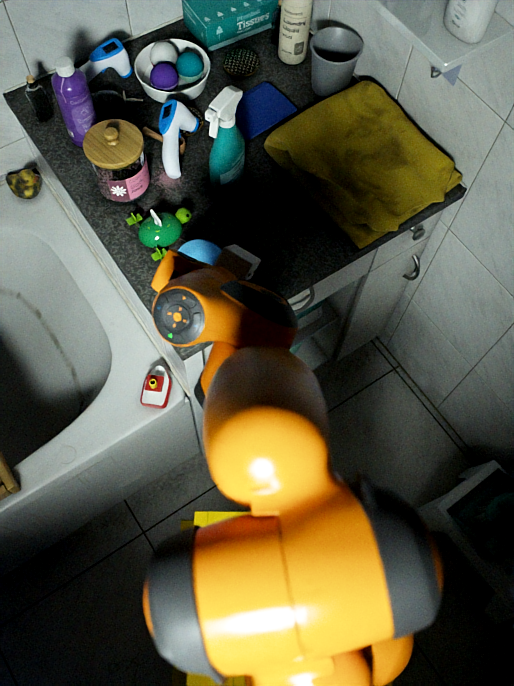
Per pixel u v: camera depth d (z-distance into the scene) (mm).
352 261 1237
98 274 1454
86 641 1640
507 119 1112
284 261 1203
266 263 1200
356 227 1203
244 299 762
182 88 1373
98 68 1327
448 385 1797
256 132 1321
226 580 422
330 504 447
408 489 1833
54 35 1324
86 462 1285
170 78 1318
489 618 1679
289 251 1213
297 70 1414
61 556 1725
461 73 1147
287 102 1358
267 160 1304
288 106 1353
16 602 1674
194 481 1822
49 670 1610
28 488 1247
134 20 1408
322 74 1316
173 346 1138
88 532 1754
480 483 1628
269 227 1235
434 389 1884
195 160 1298
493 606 1624
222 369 554
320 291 1344
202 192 1265
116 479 1537
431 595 421
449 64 966
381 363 1997
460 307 1541
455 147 1262
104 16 1357
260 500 456
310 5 1297
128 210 1241
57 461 1271
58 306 1535
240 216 1243
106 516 1773
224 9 1387
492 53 1065
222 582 422
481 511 1580
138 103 1358
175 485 1816
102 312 1414
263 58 1426
